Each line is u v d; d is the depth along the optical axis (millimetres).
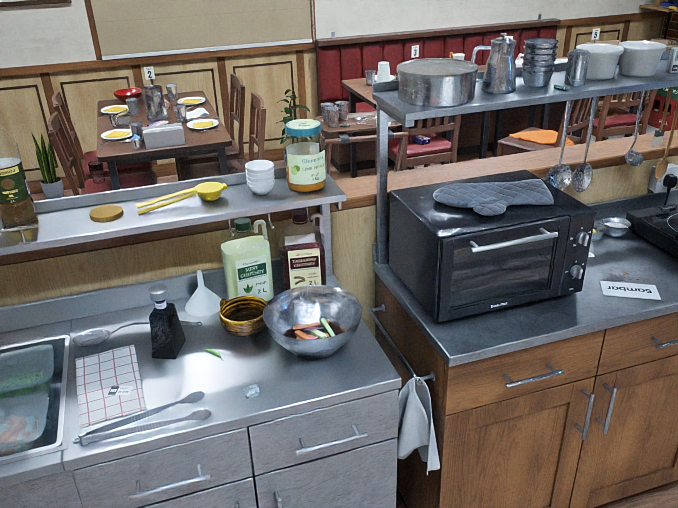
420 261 1663
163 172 5072
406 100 1604
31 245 1422
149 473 1363
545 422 1811
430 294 1638
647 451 2046
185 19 4617
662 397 1939
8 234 1460
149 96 3745
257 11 4750
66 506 1356
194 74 4822
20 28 4330
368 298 2030
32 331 1679
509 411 1727
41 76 4495
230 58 4853
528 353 1647
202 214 1530
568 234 1640
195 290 1803
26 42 4379
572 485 1983
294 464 1490
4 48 4353
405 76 1580
